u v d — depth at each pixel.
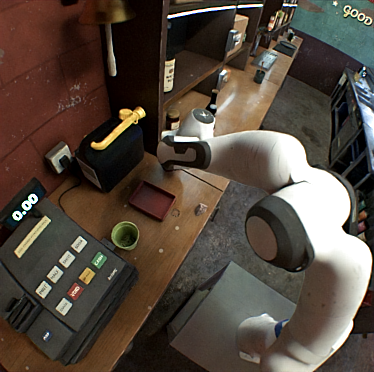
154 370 1.113
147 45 0.562
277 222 0.244
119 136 0.747
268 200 0.274
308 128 2.884
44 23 0.402
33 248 0.486
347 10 2.347
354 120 2.065
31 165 0.635
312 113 3.184
